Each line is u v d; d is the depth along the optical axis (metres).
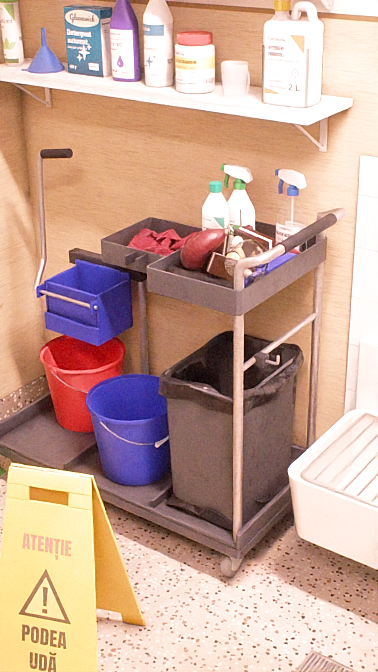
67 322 3.036
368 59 2.388
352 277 2.656
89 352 3.267
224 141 2.740
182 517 2.725
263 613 2.601
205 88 2.528
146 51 2.589
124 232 2.858
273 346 2.503
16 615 2.270
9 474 2.210
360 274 2.627
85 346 3.260
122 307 3.045
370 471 2.779
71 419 3.120
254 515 2.727
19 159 3.223
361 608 2.612
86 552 2.190
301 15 2.450
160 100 2.520
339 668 2.420
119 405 2.986
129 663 2.447
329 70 2.462
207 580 2.726
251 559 2.805
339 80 2.456
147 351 3.158
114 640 2.521
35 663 2.278
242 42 2.583
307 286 2.758
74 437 3.119
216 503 2.654
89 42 2.734
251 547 2.646
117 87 2.590
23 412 3.189
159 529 2.940
